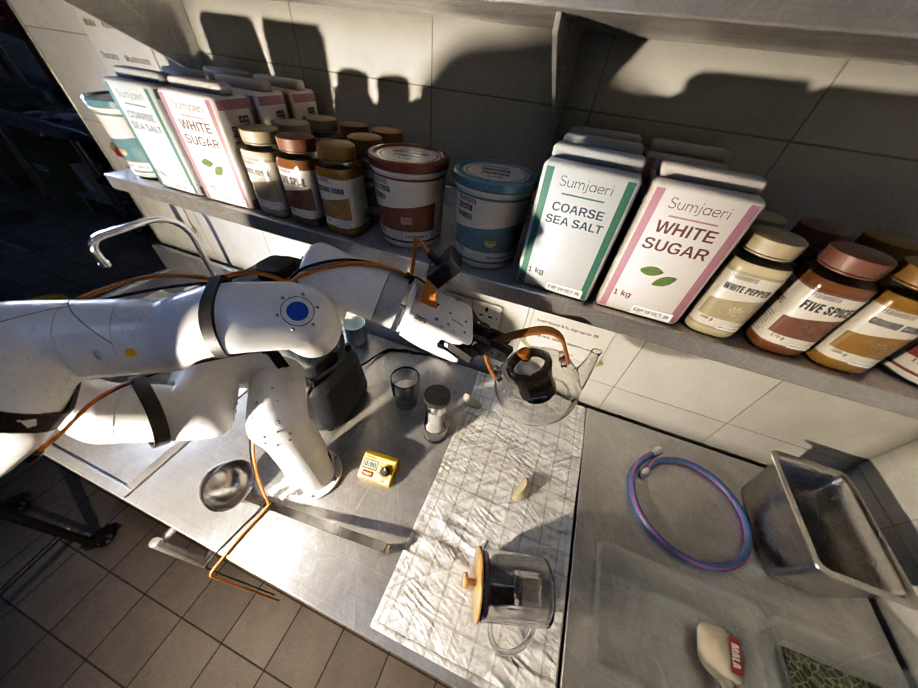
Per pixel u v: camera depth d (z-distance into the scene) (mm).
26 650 1091
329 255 380
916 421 652
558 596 608
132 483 687
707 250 364
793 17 236
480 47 518
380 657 1155
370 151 460
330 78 631
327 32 581
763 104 447
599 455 837
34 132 3003
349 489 718
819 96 425
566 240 415
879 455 731
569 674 533
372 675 1121
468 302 866
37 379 275
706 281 387
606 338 788
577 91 510
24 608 1166
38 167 3156
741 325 410
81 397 389
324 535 648
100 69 816
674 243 372
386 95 614
